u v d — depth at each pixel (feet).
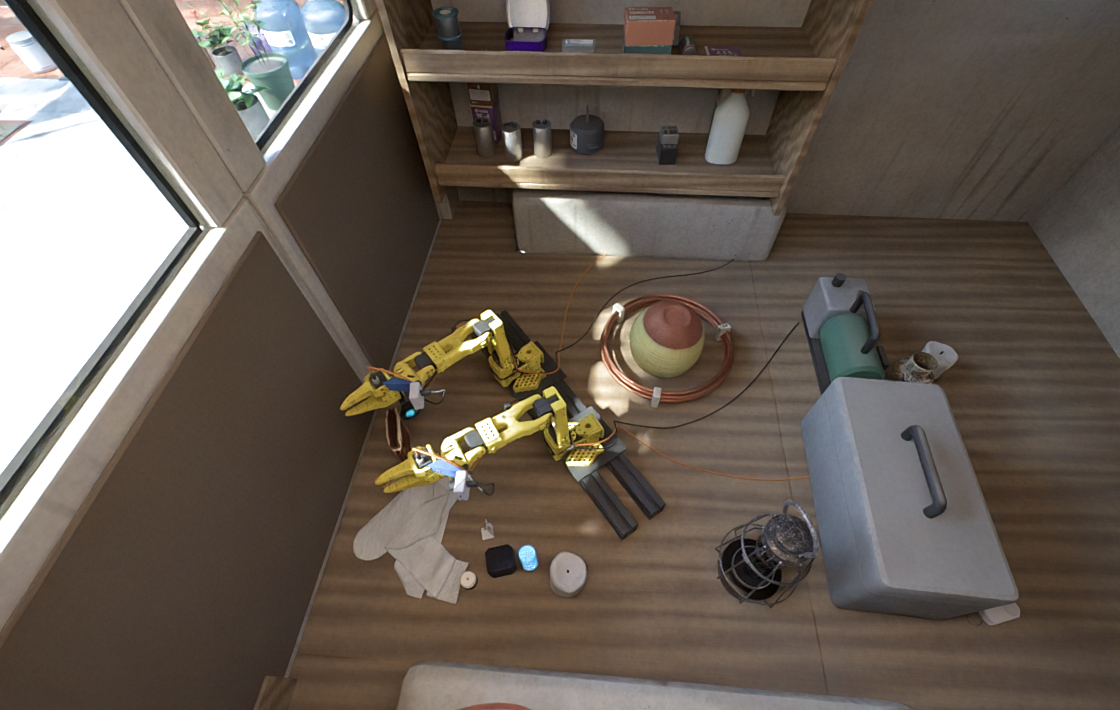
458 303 4.655
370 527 3.474
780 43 3.687
